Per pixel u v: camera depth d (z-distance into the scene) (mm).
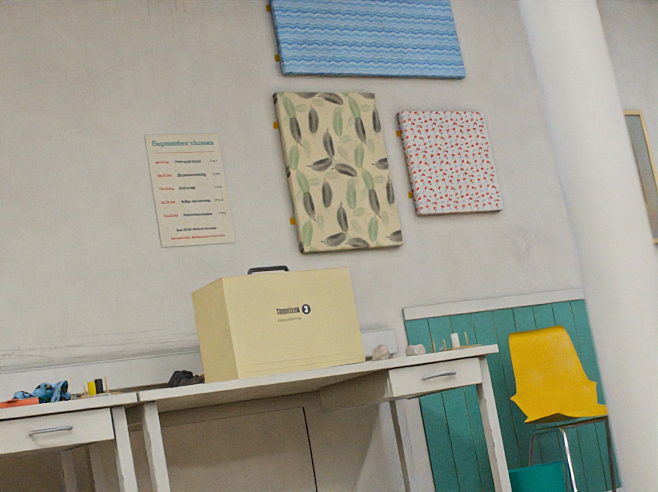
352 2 4803
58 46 4132
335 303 3809
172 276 4147
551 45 1626
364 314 4511
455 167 4865
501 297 4853
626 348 1547
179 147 4279
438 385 3765
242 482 4091
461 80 5044
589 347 5039
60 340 3885
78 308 3943
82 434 3144
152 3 4368
